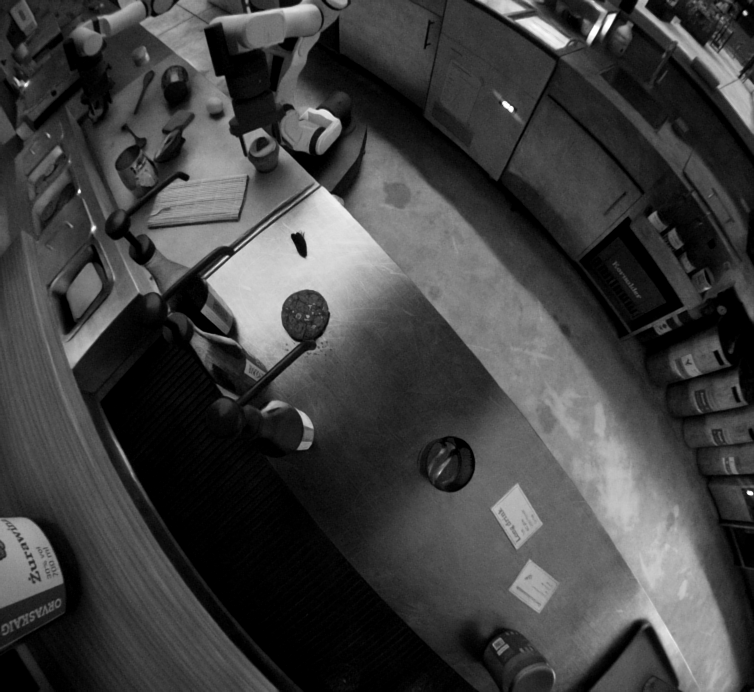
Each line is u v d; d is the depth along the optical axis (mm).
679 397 1479
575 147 1174
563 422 1542
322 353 645
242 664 199
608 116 956
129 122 756
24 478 200
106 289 534
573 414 1552
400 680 514
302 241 677
